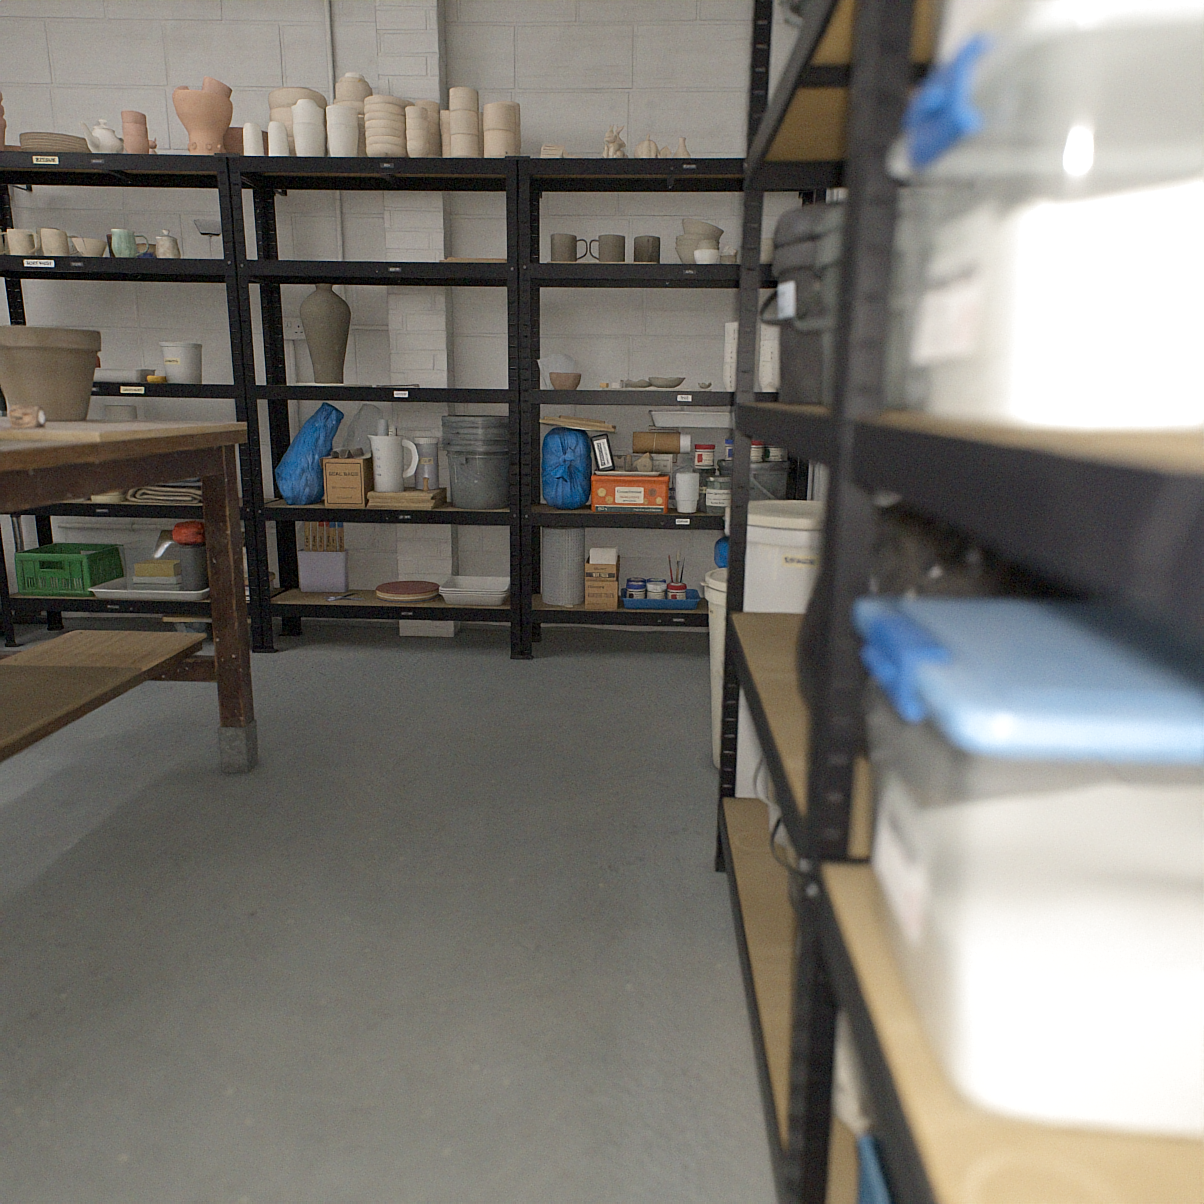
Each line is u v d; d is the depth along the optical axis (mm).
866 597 861
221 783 2484
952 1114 601
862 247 798
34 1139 1324
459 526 4022
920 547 1033
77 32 3691
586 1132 1335
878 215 792
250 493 3572
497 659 3651
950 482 523
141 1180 1256
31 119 3768
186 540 3688
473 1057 1479
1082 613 741
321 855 2107
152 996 1623
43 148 3383
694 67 3600
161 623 4147
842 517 814
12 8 3686
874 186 788
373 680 3370
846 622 867
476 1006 1599
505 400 3450
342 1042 1511
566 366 3857
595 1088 1417
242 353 3469
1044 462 400
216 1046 1502
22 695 2058
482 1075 1441
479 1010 1589
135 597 3695
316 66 3670
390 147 3308
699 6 3559
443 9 3572
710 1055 1490
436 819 2286
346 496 3581
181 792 2428
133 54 3696
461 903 1915
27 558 3698
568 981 1668
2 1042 1514
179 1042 1511
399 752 2705
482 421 3487
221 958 1729
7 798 2390
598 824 2269
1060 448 385
